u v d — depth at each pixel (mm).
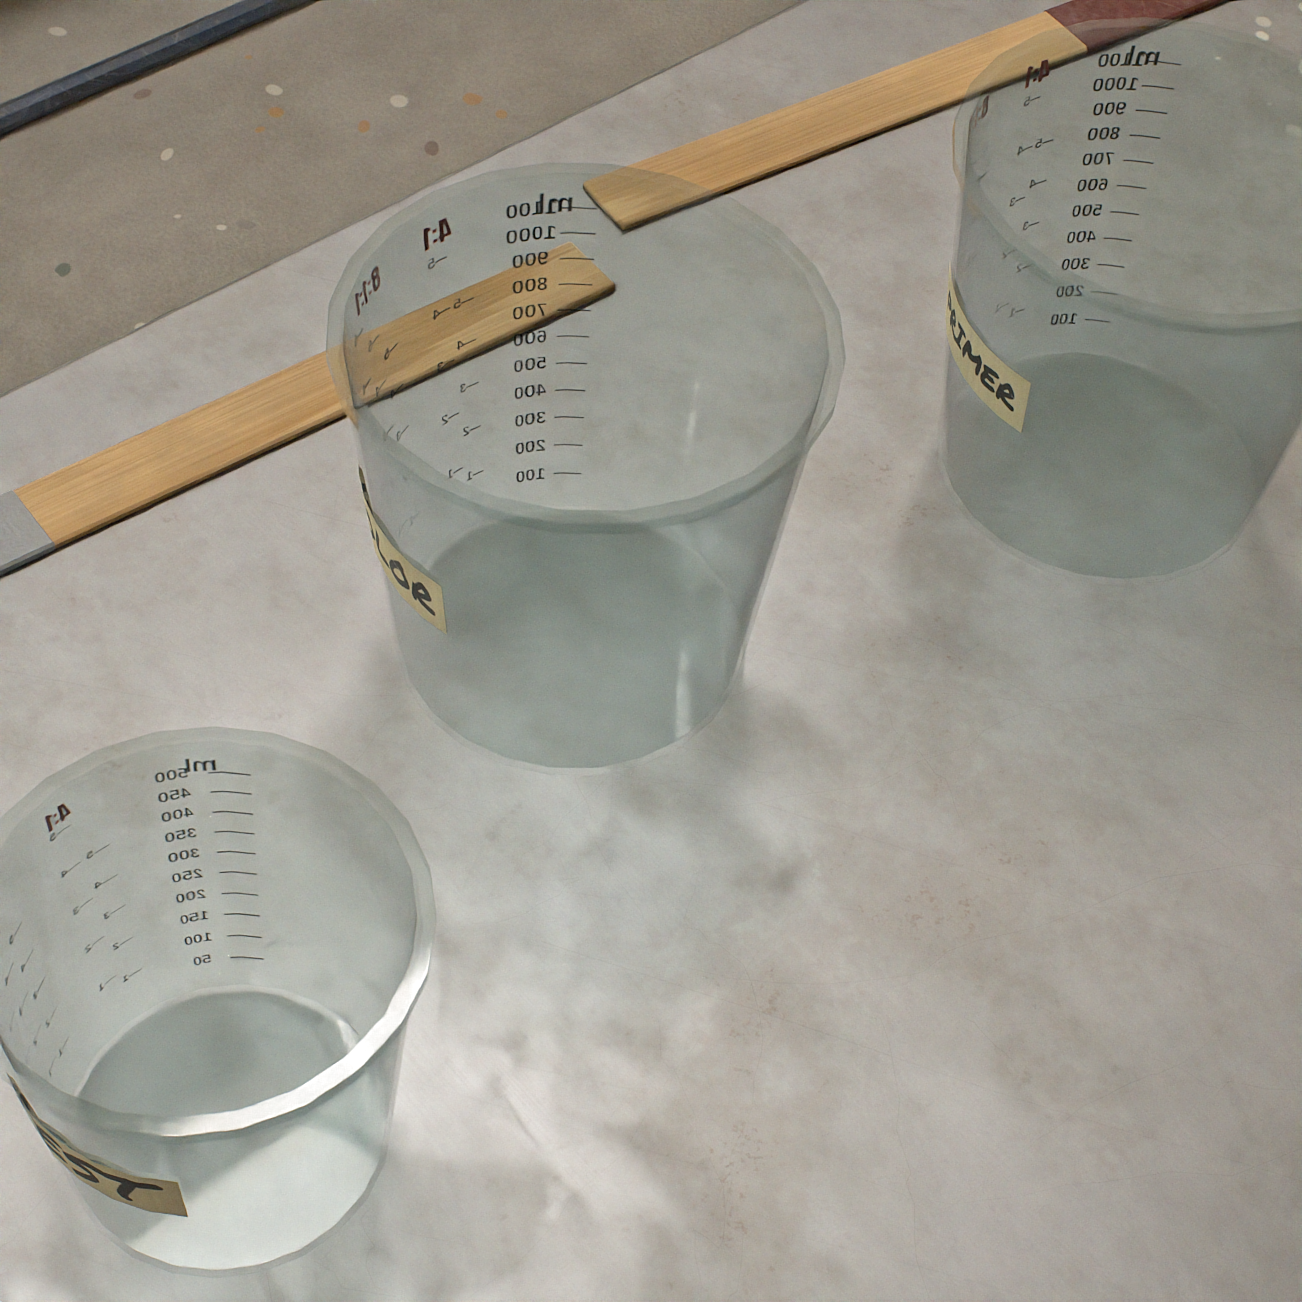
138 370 760
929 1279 580
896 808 669
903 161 851
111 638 690
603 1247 580
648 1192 590
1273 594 730
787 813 666
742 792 669
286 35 2316
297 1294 567
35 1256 569
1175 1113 614
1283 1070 624
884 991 631
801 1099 609
